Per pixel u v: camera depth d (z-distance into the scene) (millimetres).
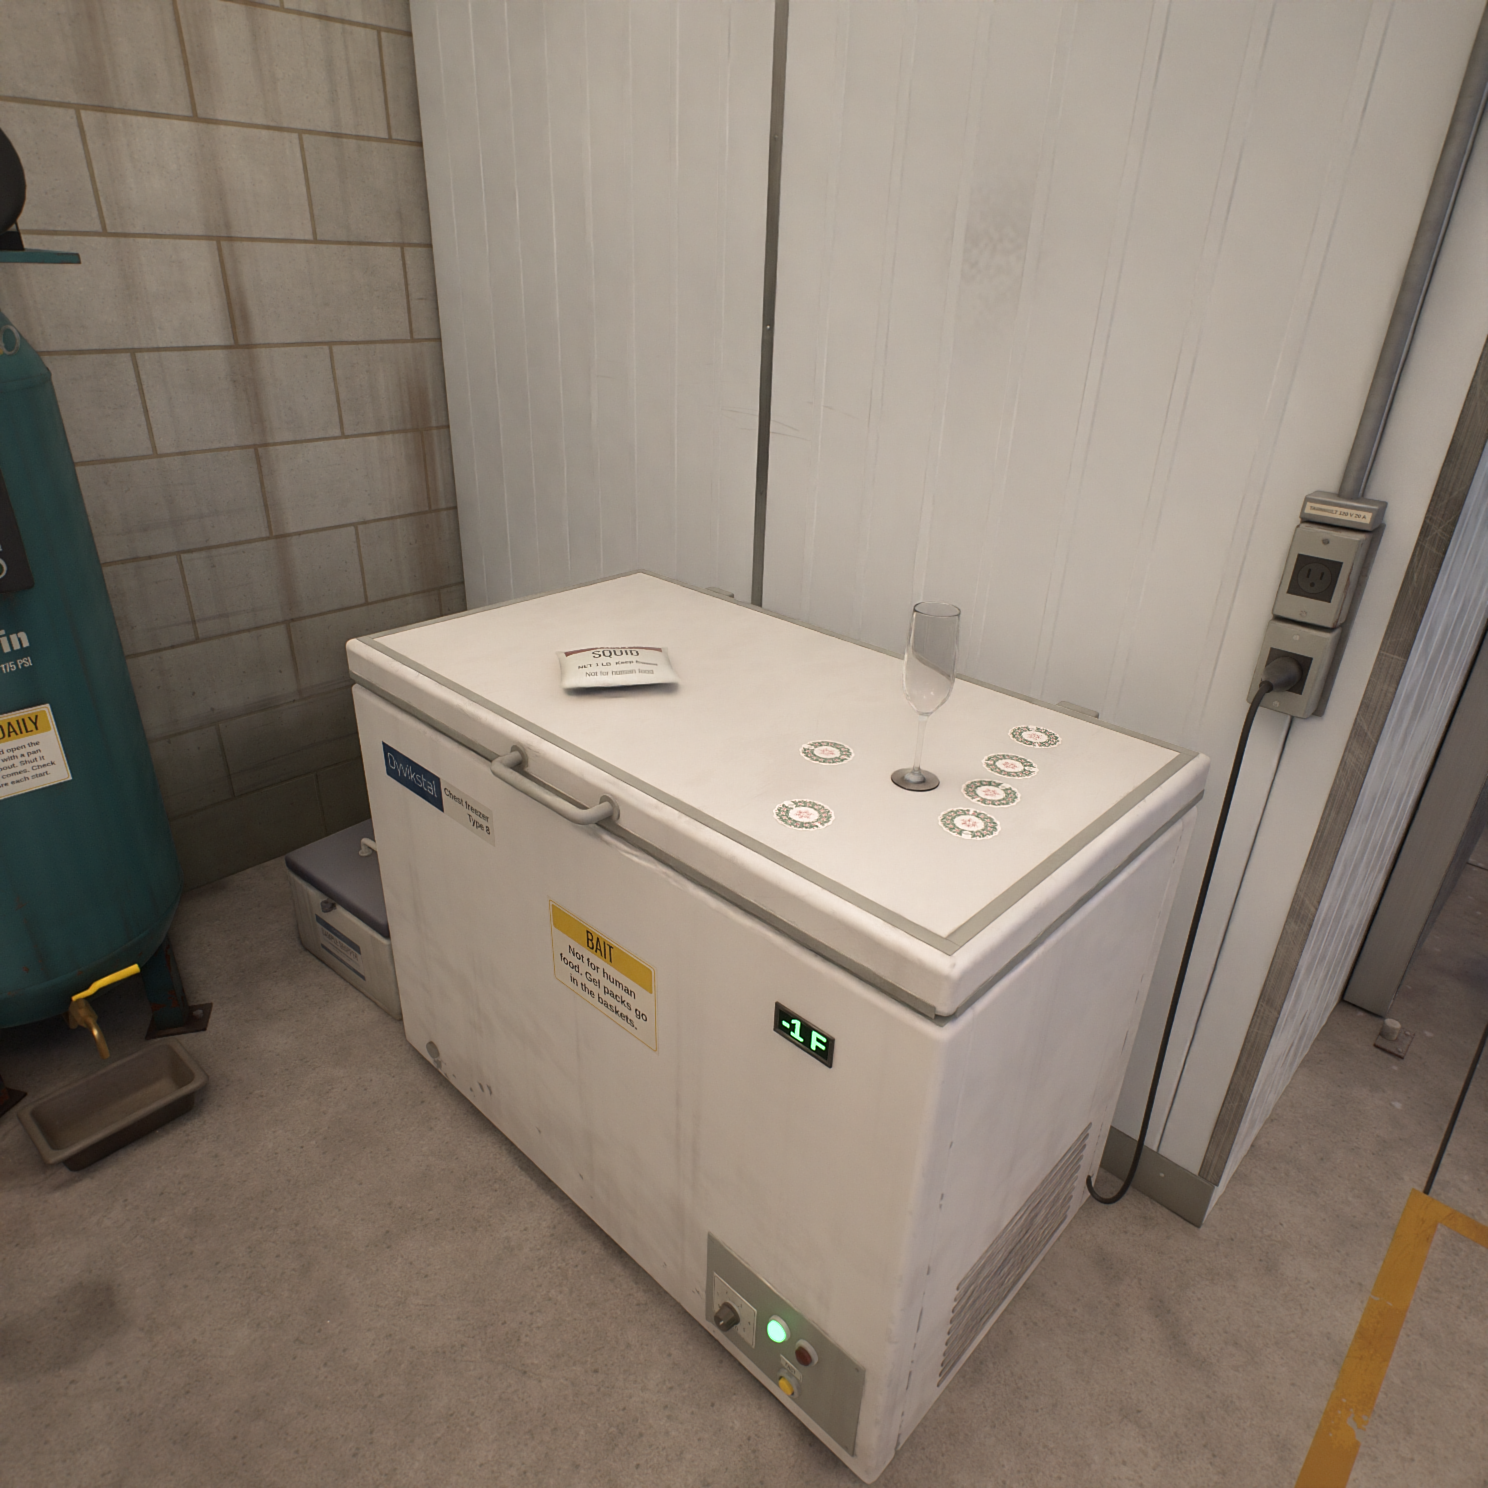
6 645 1444
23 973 1612
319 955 2178
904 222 1473
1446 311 1075
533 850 1327
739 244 1691
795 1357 1258
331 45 2027
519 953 1452
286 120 2013
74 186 1803
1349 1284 1576
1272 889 1402
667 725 1302
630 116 1766
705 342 1811
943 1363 1288
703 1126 1245
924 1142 972
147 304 1944
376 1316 1473
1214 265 1211
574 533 2254
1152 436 1324
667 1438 1336
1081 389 1369
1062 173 1300
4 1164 1688
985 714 1370
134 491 2035
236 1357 1412
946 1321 1238
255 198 2019
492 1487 1276
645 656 1422
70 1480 1266
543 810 1276
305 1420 1340
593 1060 1395
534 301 2102
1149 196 1238
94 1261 1536
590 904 1268
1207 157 1182
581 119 1851
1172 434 1304
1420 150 1048
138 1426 1326
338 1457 1301
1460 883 2637
